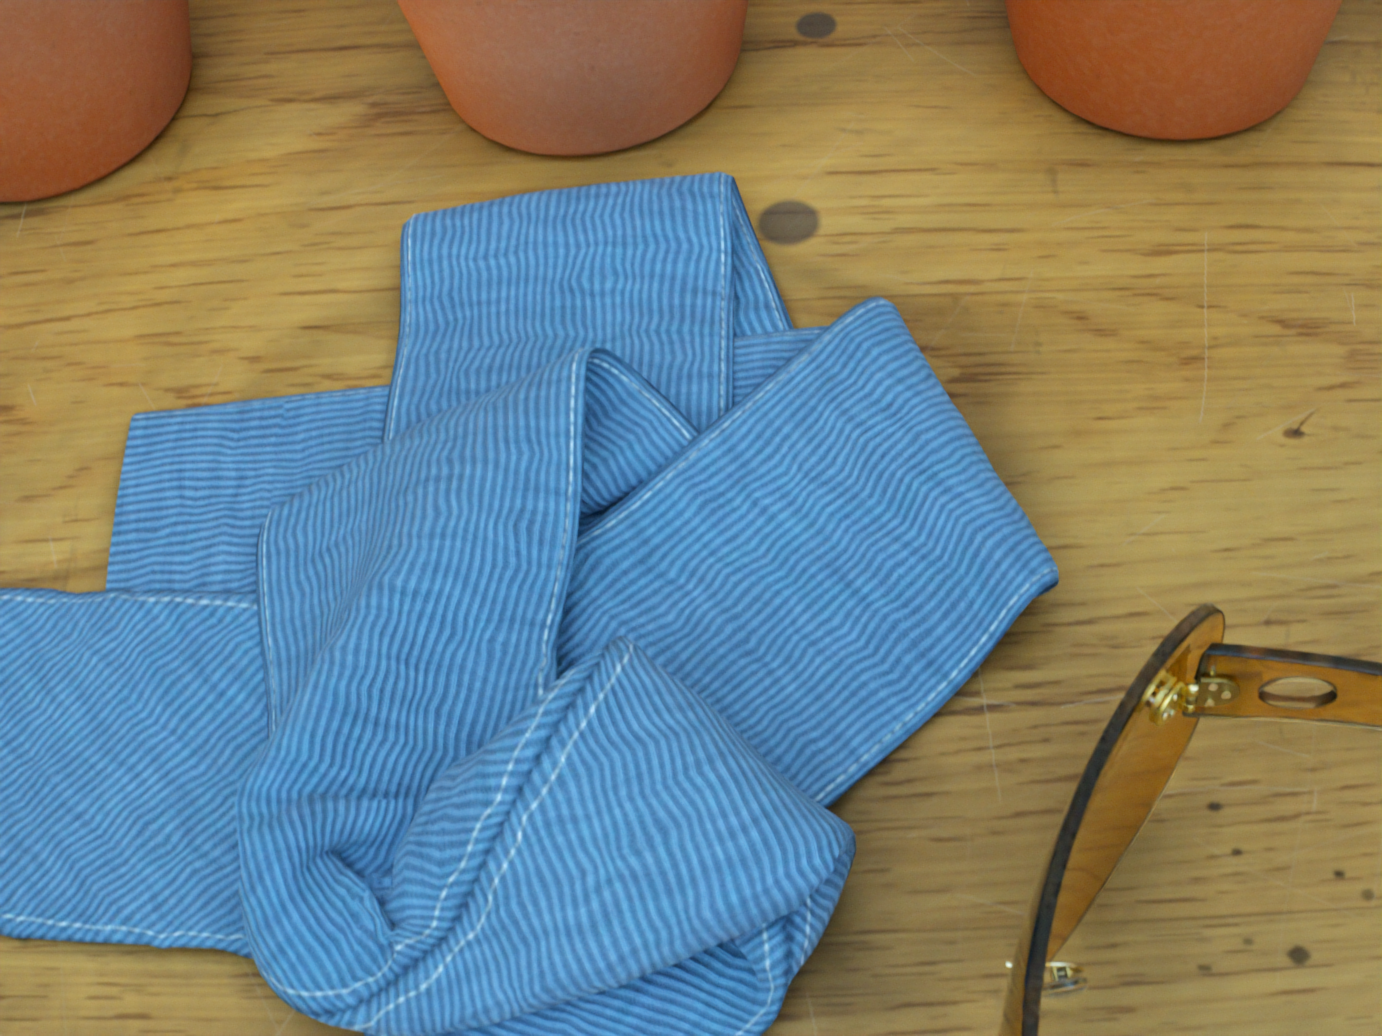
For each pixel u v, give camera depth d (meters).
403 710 0.339
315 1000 0.315
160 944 0.332
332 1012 0.314
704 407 0.387
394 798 0.335
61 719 0.354
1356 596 0.374
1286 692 0.363
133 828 0.343
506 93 0.412
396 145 0.438
